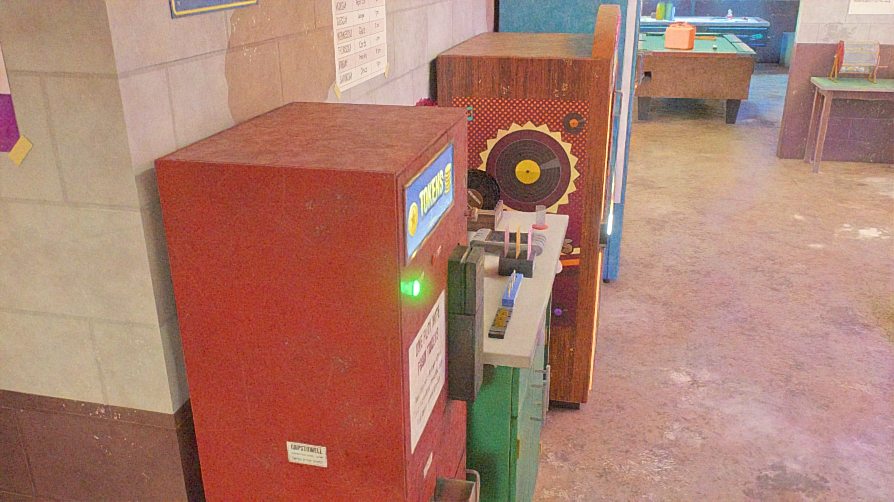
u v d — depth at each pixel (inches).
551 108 105.66
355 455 48.58
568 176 108.57
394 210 41.70
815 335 146.78
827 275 174.14
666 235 199.99
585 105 104.38
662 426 118.87
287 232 43.83
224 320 47.23
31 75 43.75
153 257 47.03
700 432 117.28
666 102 381.15
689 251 189.03
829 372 133.76
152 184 46.33
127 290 47.75
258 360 47.72
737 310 157.41
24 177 46.52
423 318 49.73
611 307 159.30
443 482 58.16
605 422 120.03
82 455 54.18
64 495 56.20
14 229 48.19
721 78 320.21
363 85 82.01
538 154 108.47
